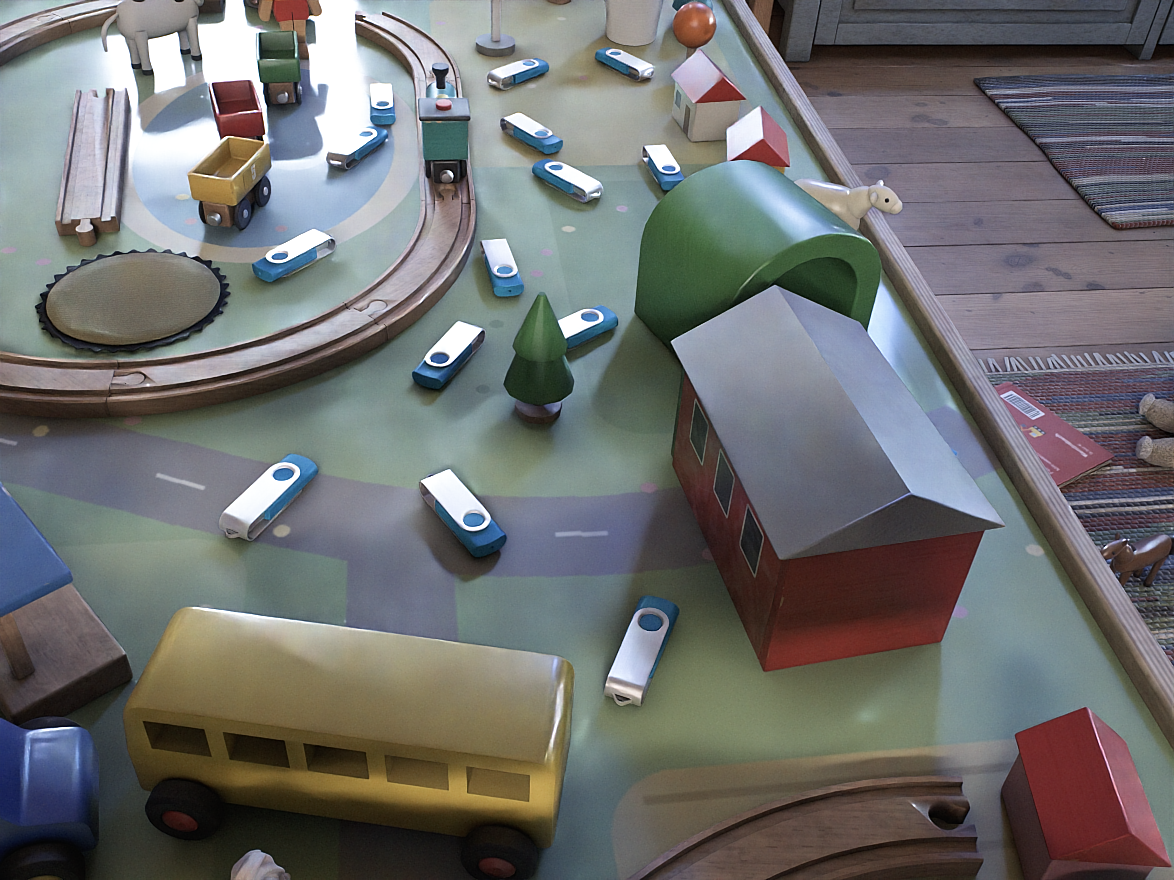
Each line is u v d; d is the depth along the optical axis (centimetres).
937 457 53.3
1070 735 46.8
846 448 51.2
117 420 66.1
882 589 52.7
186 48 104.4
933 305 77.2
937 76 241.7
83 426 65.5
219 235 81.7
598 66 107.6
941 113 227.9
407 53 104.5
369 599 56.9
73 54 103.4
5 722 45.0
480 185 89.2
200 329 72.8
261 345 70.7
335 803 45.6
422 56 104.2
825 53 247.9
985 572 60.6
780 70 105.7
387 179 89.1
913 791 49.3
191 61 103.6
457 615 56.5
